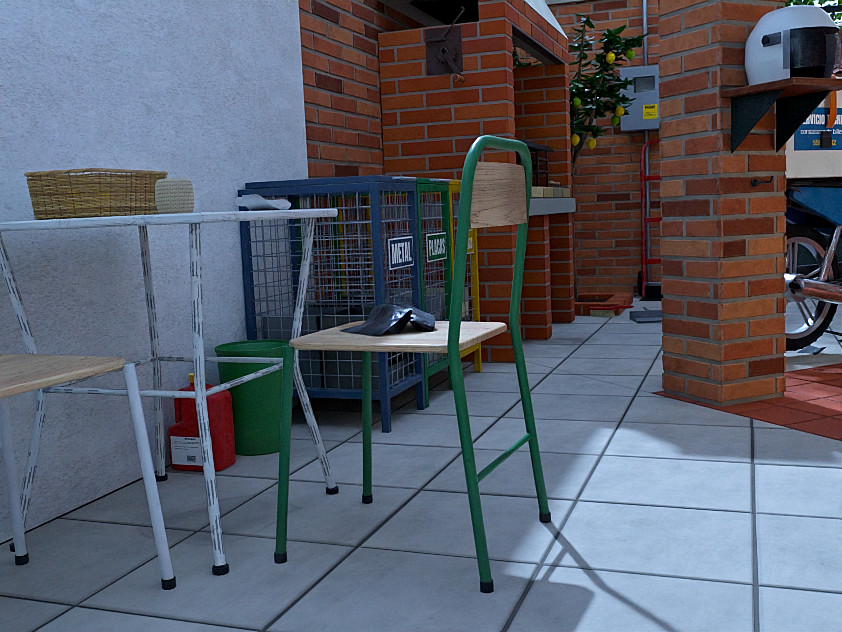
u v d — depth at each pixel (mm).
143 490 2376
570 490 2218
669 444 2597
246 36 3016
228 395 2555
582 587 1656
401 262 2969
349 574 1761
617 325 5167
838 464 2337
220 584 1739
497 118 3944
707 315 3050
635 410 3041
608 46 5609
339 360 2912
